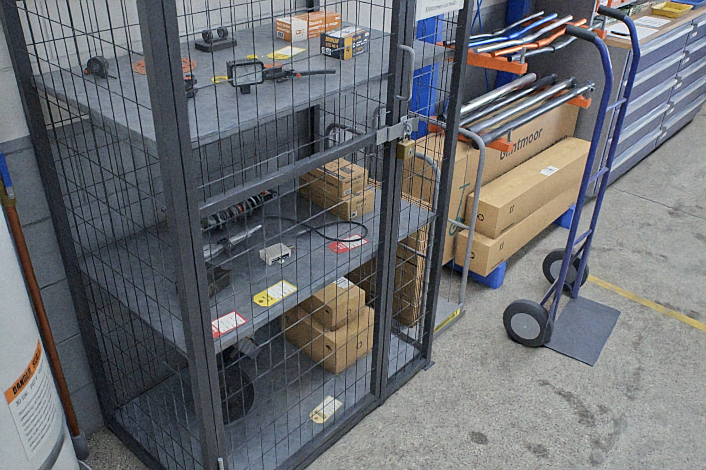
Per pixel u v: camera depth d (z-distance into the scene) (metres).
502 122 2.916
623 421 2.243
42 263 1.766
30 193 1.665
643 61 3.296
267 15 2.030
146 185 1.927
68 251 1.777
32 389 1.324
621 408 2.294
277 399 2.205
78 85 1.487
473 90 3.163
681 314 2.761
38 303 1.724
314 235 1.979
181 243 1.289
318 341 2.301
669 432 2.207
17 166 1.614
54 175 1.663
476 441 2.151
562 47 2.668
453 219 2.725
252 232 1.983
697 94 4.407
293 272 1.810
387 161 1.746
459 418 2.234
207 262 1.839
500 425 2.212
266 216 2.054
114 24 1.665
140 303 1.673
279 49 1.777
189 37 1.847
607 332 2.640
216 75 1.575
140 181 1.905
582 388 2.373
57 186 1.681
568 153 3.107
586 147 3.174
